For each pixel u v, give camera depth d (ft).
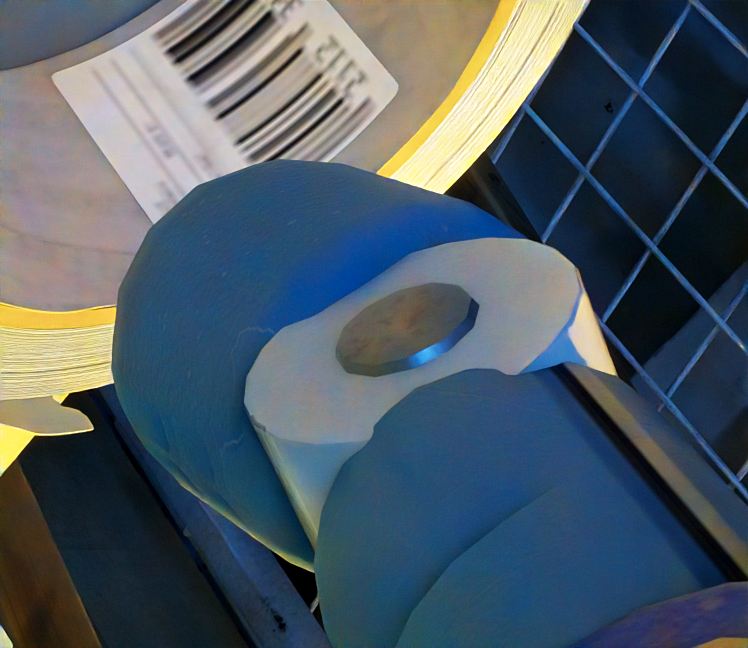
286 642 3.233
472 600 0.198
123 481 3.625
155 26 0.803
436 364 0.248
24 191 0.734
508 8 0.703
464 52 0.716
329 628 0.238
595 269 5.051
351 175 0.311
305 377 0.259
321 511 0.251
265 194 0.304
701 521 0.201
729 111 4.878
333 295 0.276
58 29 0.789
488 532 0.209
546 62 0.747
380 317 0.262
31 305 0.678
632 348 4.950
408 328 0.259
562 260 0.260
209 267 0.296
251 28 0.785
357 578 0.224
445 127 0.741
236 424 0.279
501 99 0.748
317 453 0.243
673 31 2.550
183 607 3.415
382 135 0.739
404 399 0.240
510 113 0.759
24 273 0.692
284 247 0.285
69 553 3.291
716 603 0.178
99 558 3.347
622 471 0.212
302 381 0.258
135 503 3.591
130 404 0.318
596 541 0.197
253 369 0.267
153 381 0.304
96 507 3.478
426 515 0.216
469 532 0.210
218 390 0.283
